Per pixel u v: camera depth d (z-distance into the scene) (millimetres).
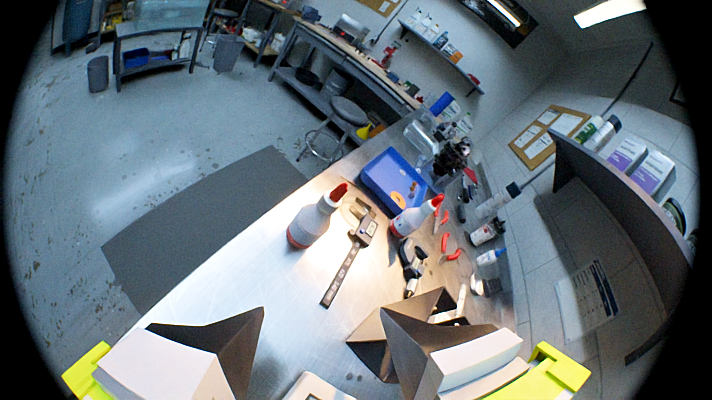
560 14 700
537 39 1197
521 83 1559
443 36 1584
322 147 2062
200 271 190
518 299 512
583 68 744
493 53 1560
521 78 1532
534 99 1402
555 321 324
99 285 422
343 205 392
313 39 1773
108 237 569
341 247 332
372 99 2461
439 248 499
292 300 237
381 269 351
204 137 1300
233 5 2434
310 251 296
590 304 244
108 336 329
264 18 2406
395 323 86
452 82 1944
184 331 51
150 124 1034
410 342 67
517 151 1181
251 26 2446
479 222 816
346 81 2074
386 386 217
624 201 204
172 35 1684
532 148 1017
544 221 631
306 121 2180
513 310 477
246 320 78
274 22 1834
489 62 1634
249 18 2487
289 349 196
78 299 280
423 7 1622
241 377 55
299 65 2624
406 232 406
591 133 400
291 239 277
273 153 1626
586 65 707
